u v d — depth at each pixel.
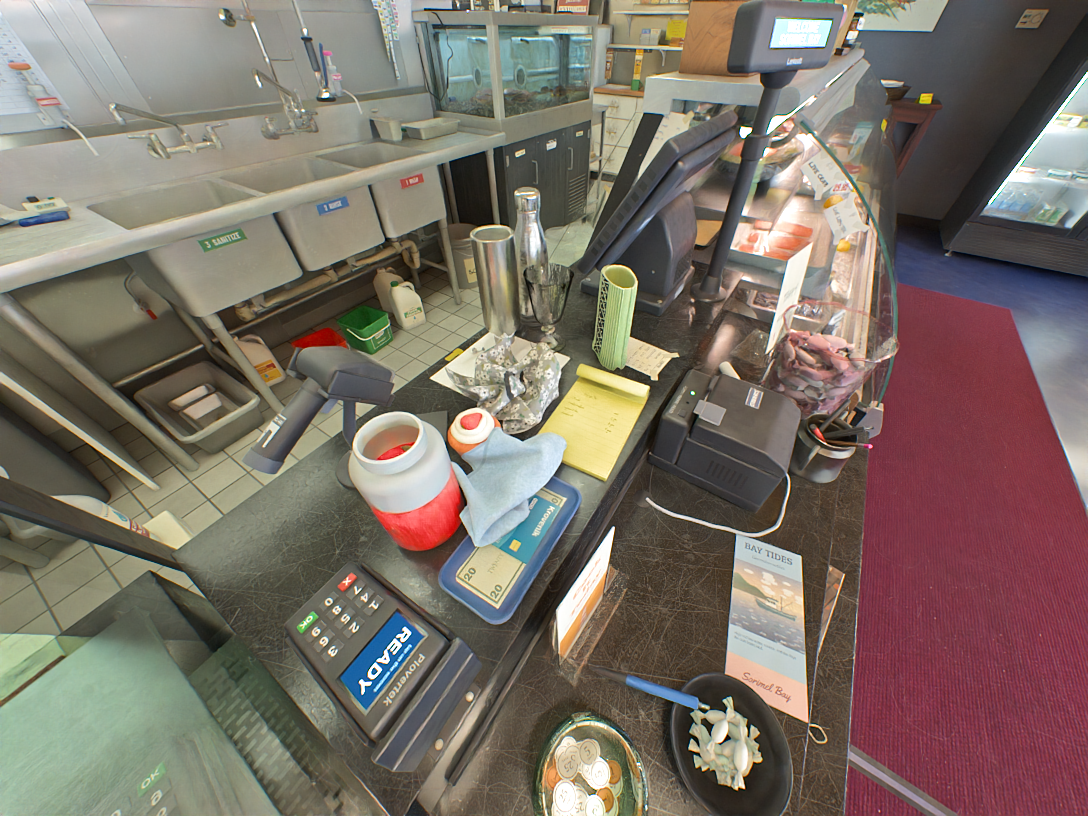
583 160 3.173
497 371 0.589
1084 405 1.959
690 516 0.623
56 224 1.244
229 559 0.453
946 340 2.347
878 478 1.620
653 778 0.406
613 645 0.492
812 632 0.505
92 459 1.653
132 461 1.565
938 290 2.811
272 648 0.389
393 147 2.118
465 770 0.408
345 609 0.366
